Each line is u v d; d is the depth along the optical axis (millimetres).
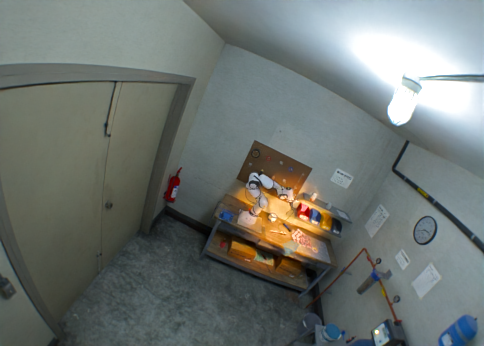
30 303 687
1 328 397
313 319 2344
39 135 718
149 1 864
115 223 1966
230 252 2795
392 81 884
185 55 1632
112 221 1882
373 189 2709
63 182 1015
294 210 2887
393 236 2007
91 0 541
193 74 2010
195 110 2644
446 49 351
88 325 1328
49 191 905
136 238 2637
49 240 983
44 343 785
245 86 2537
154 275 2275
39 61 476
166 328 1740
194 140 2863
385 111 1648
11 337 456
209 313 2131
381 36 550
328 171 2731
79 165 1126
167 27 1169
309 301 2850
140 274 2188
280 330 2223
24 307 628
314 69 1706
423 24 338
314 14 676
